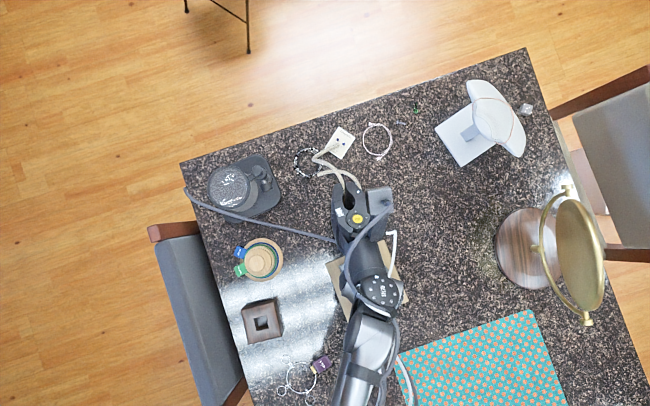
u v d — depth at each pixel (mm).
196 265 1202
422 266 1175
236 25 1966
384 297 907
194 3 1970
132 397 1903
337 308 1172
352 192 1045
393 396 1162
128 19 1968
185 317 1089
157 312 1917
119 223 1932
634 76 1145
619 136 1228
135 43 1964
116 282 1922
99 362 1909
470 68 1196
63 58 1962
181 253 1135
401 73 1955
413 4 1967
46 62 1961
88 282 1923
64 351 1911
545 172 1184
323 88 1953
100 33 1966
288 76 1956
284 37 1963
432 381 1162
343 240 1003
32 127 1950
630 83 1162
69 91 1956
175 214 1933
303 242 1179
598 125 1282
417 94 1194
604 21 1961
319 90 1953
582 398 1161
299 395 1163
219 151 1189
